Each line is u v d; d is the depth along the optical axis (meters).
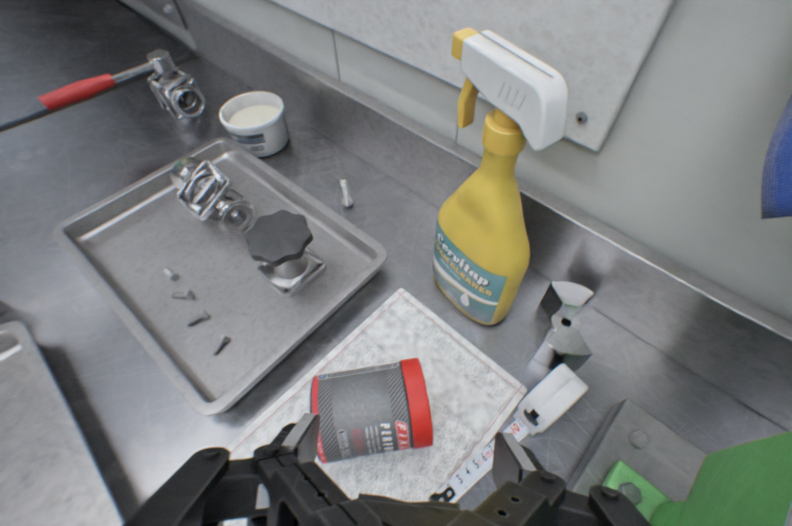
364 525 0.088
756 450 0.222
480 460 0.345
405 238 0.508
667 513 0.274
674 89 0.281
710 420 0.372
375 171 0.584
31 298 0.461
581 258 0.411
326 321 0.439
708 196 0.309
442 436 0.362
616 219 0.379
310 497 0.101
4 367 0.408
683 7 0.252
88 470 0.326
